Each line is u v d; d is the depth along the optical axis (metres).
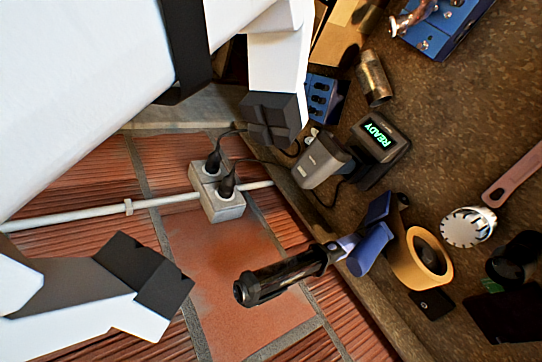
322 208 0.711
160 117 0.836
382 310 0.560
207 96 1.041
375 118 0.530
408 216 0.525
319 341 0.516
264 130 0.093
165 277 0.055
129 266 0.055
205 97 1.029
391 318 0.553
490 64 0.397
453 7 0.391
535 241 0.351
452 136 0.448
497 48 0.388
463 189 0.444
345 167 0.537
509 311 0.397
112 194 0.598
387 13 0.510
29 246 0.465
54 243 0.482
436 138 0.468
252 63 0.089
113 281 0.051
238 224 0.657
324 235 0.664
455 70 0.433
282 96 0.085
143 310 0.052
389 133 0.509
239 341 0.468
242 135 0.883
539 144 0.352
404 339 0.528
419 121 0.487
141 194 0.624
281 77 0.085
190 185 0.698
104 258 0.058
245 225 0.662
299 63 0.080
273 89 0.087
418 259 0.431
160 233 0.569
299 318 0.534
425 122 0.479
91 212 0.527
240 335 0.475
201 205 0.662
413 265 0.429
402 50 0.496
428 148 0.480
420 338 0.536
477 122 0.418
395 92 0.516
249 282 0.392
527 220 0.385
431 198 0.487
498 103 0.395
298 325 0.522
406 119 0.505
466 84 0.423
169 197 0.616
